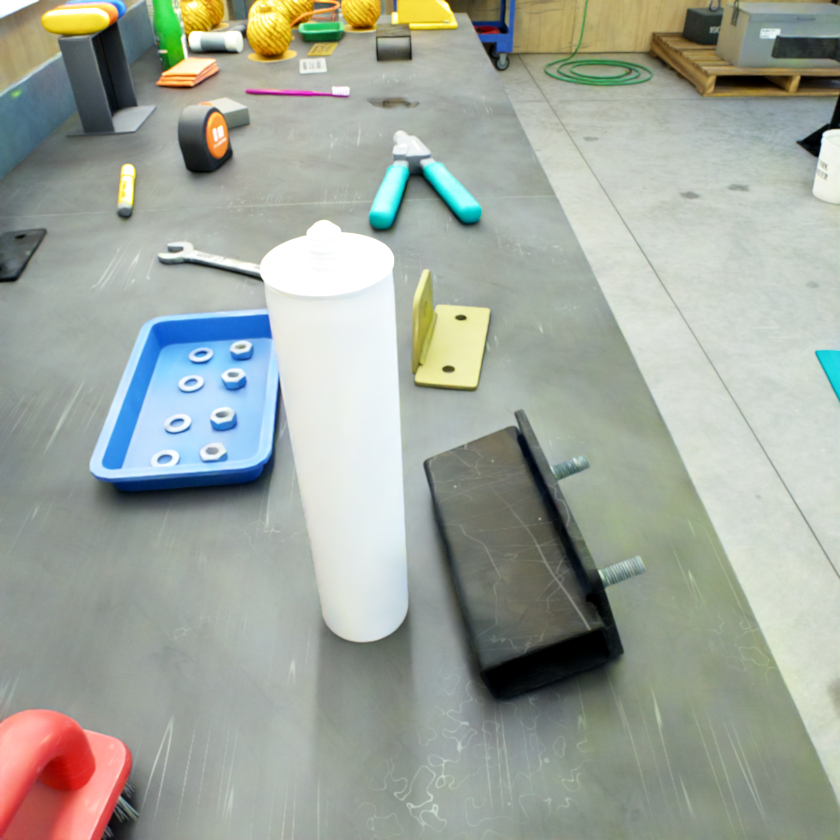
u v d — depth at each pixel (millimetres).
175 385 566
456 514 409
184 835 311
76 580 422
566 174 3358
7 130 957
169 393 558
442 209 827
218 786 328
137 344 573
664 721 349
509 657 336
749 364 2150
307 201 853
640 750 338
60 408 551
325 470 304
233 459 498
